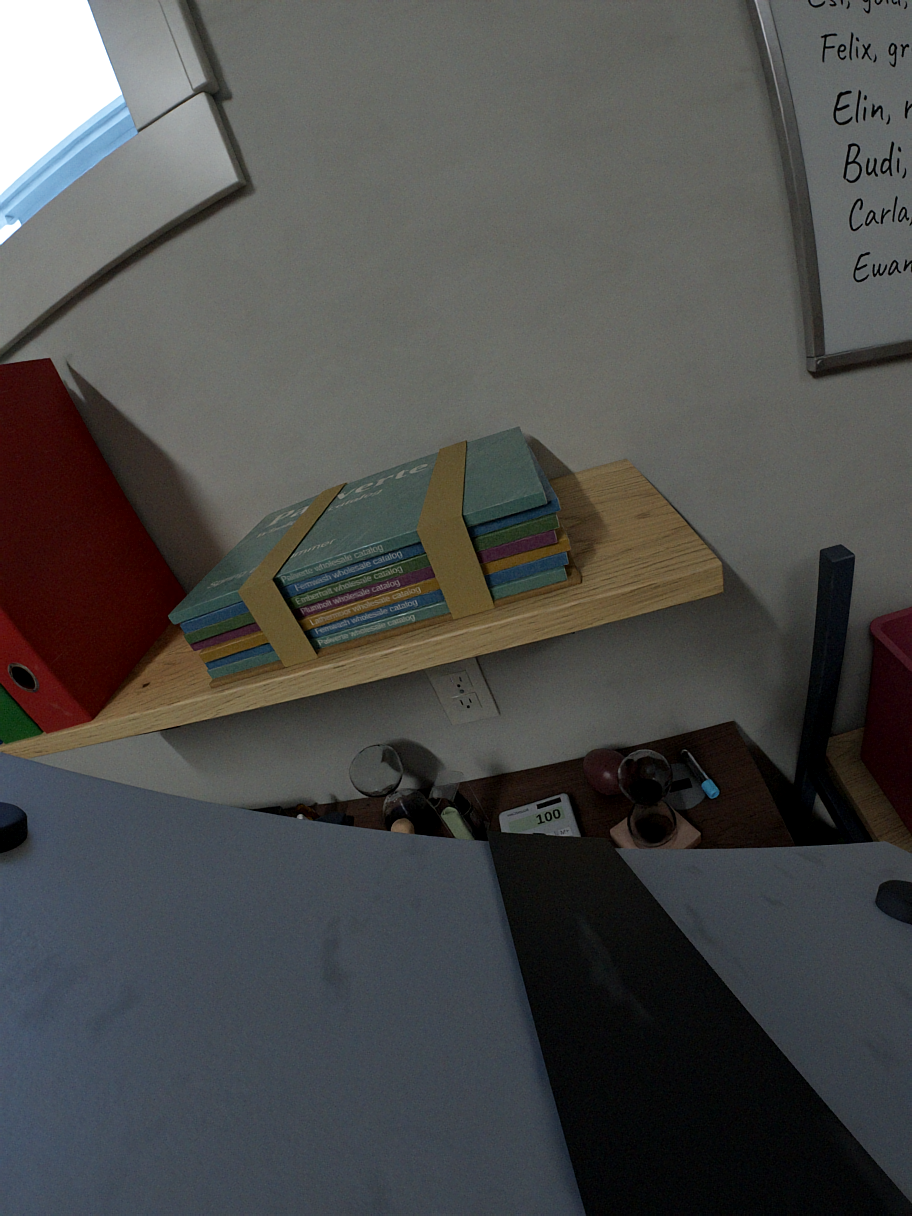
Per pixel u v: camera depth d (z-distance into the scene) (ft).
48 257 1.125
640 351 1.375
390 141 1.067
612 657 2.006
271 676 1.080
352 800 2.540
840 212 1.066
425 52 0.933
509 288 1.291
